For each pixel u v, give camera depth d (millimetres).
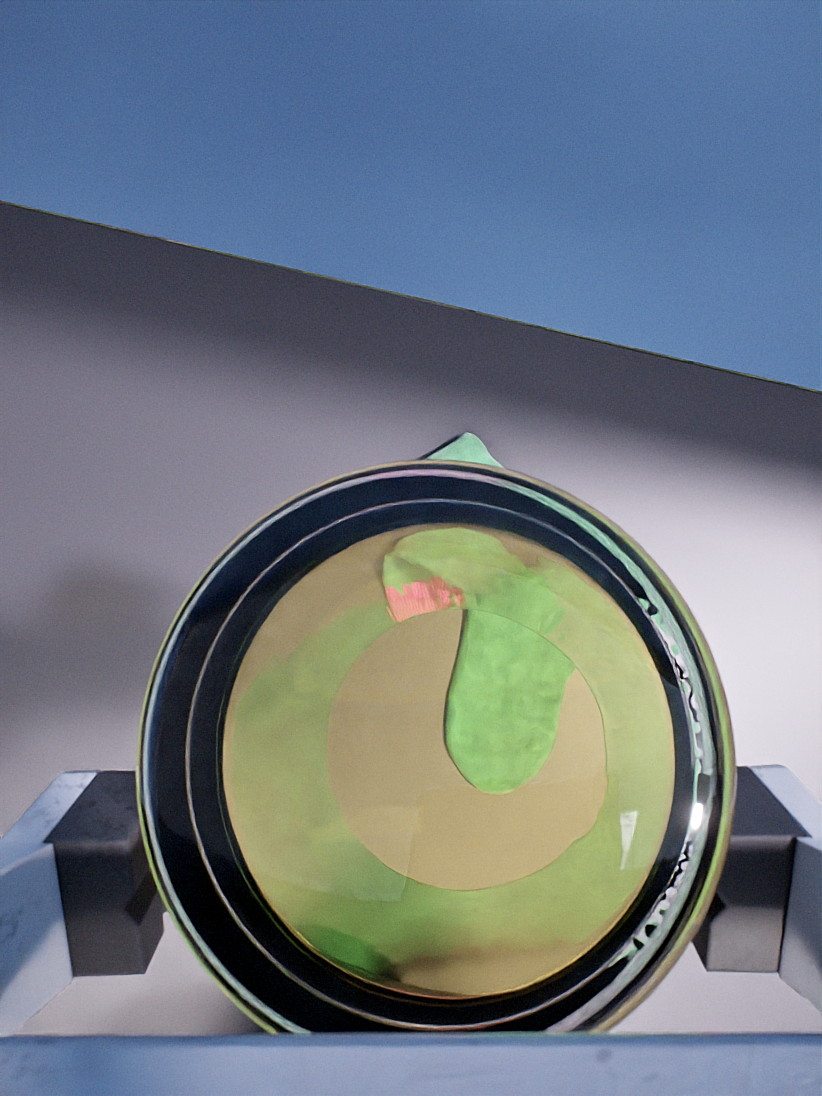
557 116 271
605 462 434
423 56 257
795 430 441
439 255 387
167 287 436
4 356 427
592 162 291
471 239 365
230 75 288
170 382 429
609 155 285
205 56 281
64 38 288
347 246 400
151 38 278
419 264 401
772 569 431
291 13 251
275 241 412
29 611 411
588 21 228
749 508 434
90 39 286
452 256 385
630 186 300
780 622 427
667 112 257
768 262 330
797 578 431
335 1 242
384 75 270
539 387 438
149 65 293
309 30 257
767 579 430
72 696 406
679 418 439
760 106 246
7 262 434
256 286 438
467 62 255
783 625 427
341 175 337
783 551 432
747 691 422
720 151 270
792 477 438
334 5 244
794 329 381
